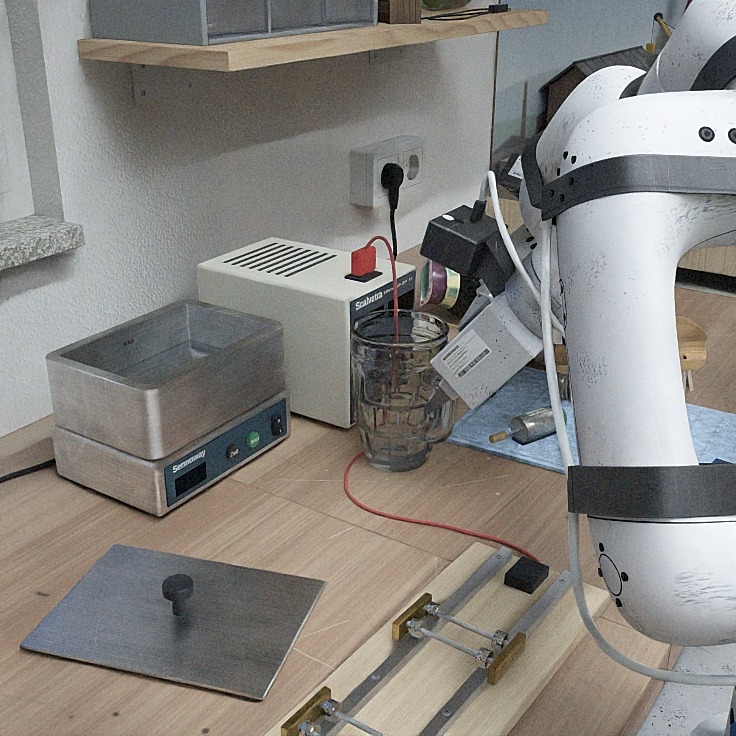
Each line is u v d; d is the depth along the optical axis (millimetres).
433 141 1604
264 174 1258
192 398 843
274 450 969
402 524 846
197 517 856
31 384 1018
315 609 738
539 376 1123
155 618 716
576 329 479
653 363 445
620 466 454
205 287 1042
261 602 734
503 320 757
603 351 460
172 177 1121
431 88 1560
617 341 453
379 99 1442
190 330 1003
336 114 1360
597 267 461
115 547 800
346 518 855
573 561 502
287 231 1327
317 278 995
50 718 634
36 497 886
